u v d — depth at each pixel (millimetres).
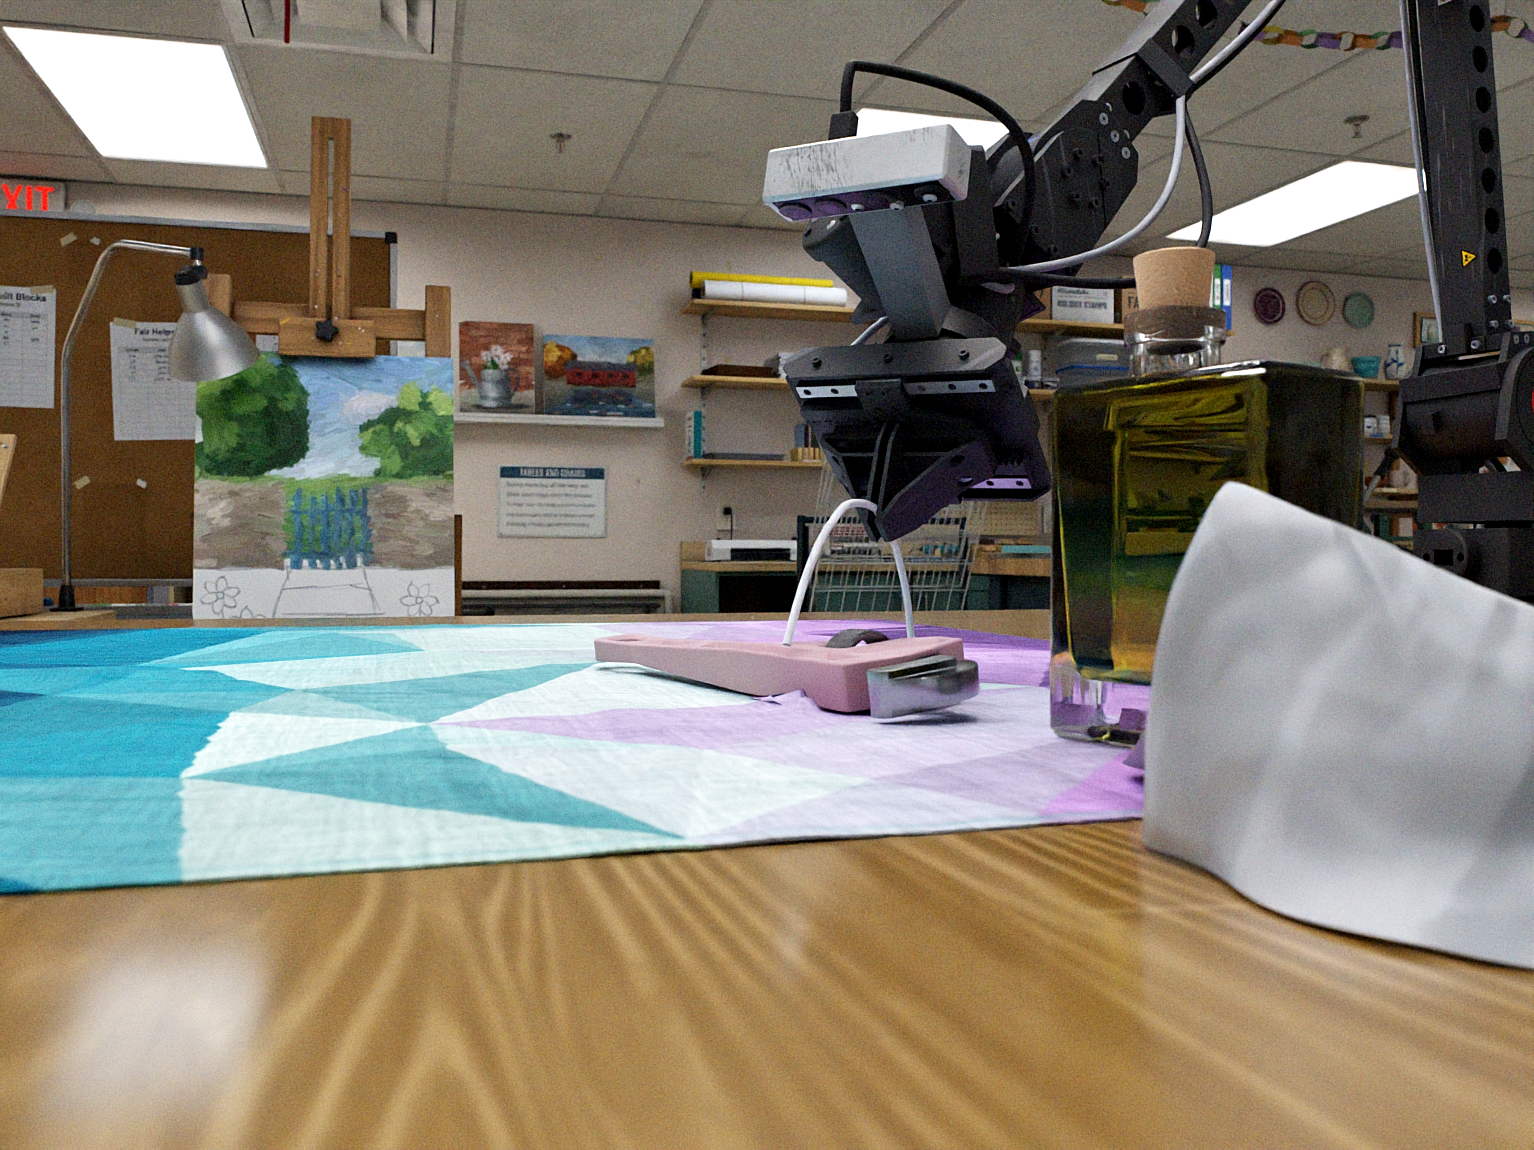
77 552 2963
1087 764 367
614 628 1040
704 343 5420
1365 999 175
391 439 2376
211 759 371
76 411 2957
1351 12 3252
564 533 5280
